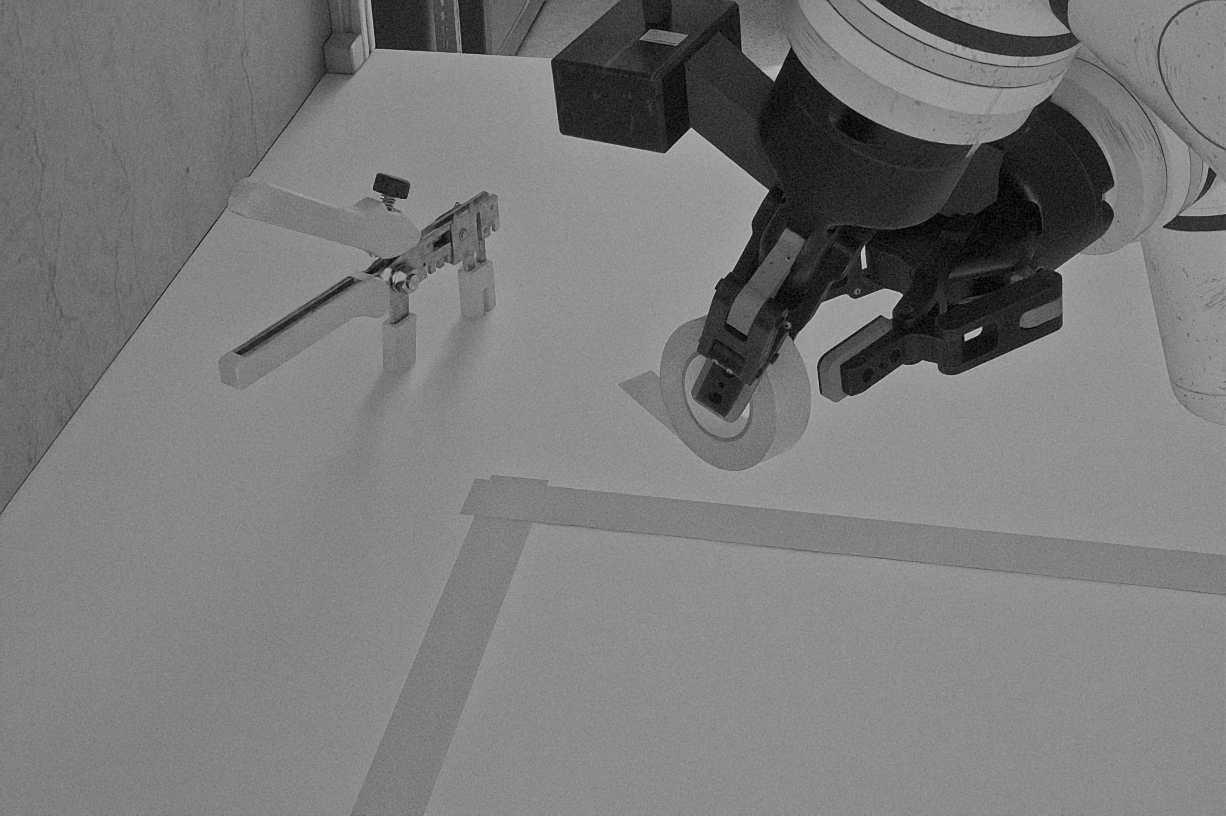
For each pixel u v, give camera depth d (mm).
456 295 1423
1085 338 1354
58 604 1145
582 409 1298
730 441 806
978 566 1152
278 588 1152
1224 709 1047
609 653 1097
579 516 1201
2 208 1190
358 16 1742
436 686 1078
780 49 3718
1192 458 1235
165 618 1132
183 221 1463
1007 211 856
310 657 1101
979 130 653
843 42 636
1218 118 537
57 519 1213
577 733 1045
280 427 1289
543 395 1313
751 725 1047
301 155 1615
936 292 822
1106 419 1273
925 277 824
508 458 1254
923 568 1152
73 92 1270
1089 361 1330
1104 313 1380
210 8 1480
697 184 1555
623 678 1080
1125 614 1113
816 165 683
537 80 1723
